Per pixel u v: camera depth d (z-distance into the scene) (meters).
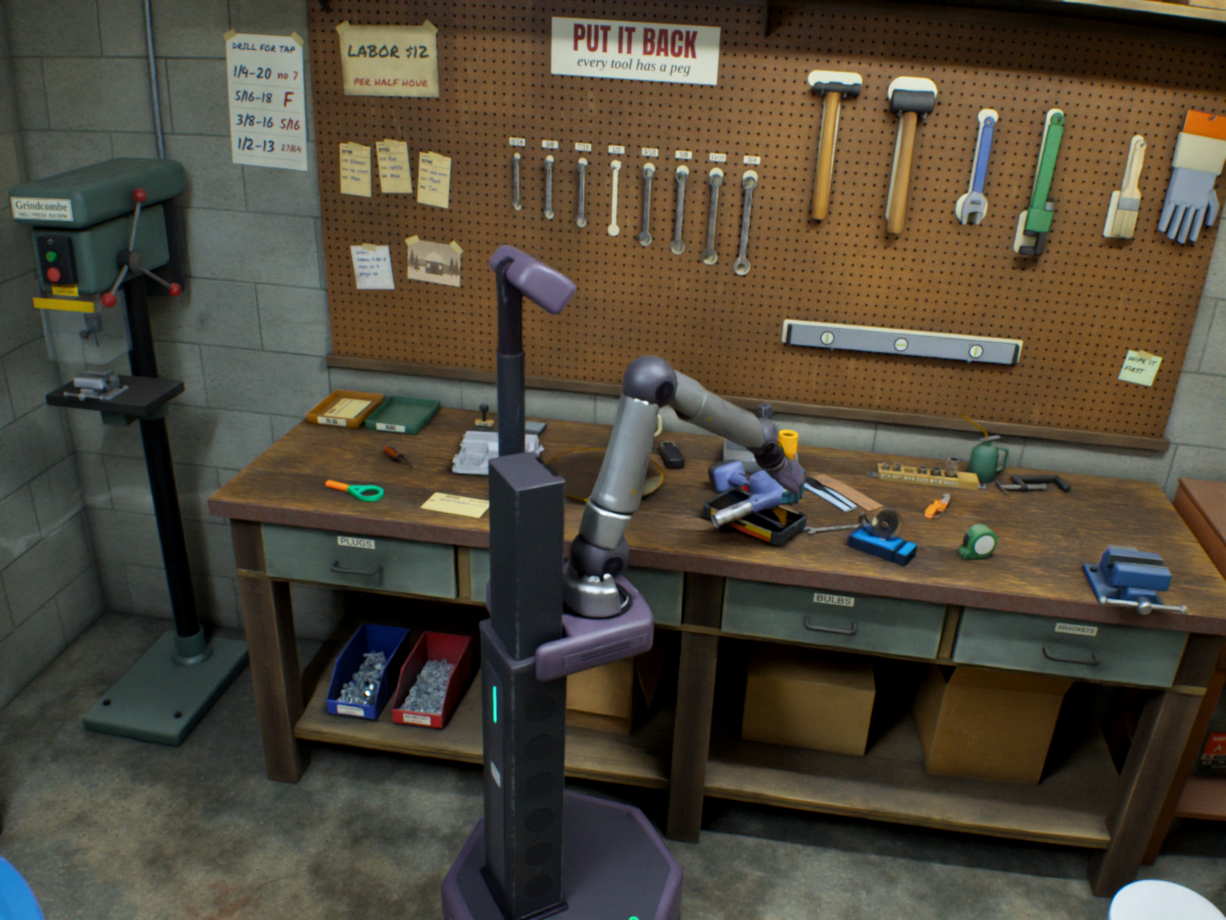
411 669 2.864
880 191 2.541
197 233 2.862
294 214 2.799
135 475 3.244
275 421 3.086
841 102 2.466
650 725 2.825
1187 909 1.992
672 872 2.269
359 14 2.534
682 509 2.465
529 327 2.824
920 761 2.755
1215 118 2.328
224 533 3.290
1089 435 2.721
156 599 3.448
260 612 2.563
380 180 2.708
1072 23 2.309
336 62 2.593
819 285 2.661
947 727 2.638
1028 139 2.441
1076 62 2.352
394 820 2.704
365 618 3.224
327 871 2.534
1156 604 2.094
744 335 2.747
